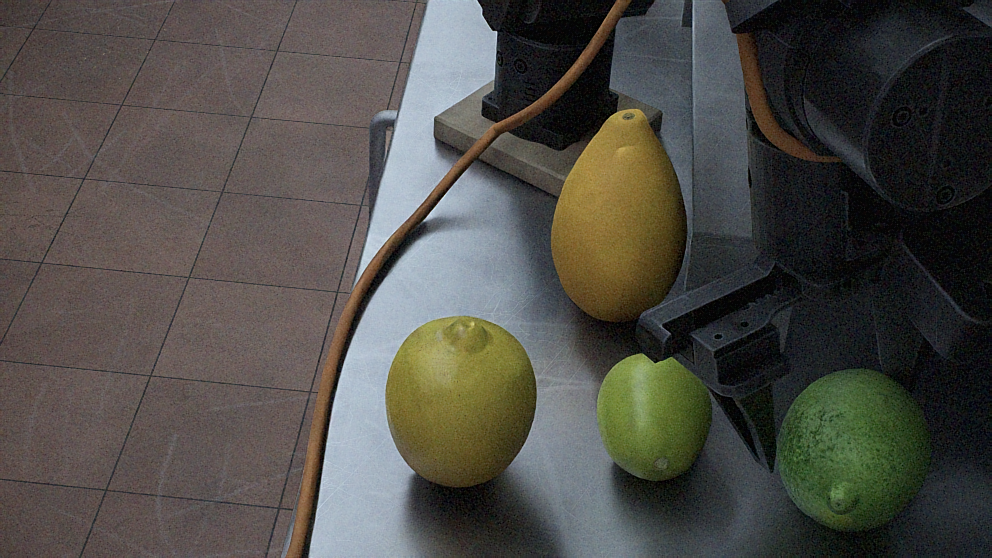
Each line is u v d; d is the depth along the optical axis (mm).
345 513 685
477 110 903
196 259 2276
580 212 750
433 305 794
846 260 617
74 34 2727
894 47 519
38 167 2428
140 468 1959
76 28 2743
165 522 1894
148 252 2283
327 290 2237
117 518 1895
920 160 531
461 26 1003
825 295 617
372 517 684
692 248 746
